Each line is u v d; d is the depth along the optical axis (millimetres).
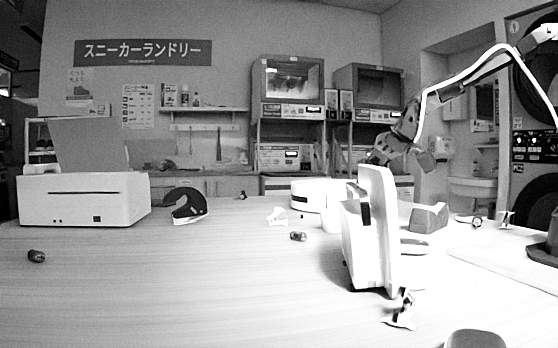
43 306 385
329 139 3470
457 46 2710
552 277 445
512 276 487
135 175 953
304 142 3184
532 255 537
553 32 475
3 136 4155
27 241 696
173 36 2959
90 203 866
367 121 3034
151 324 371
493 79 2501
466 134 2866
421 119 648
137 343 326
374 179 482
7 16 2843
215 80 3109
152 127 2995
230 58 3124
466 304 415
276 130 3314
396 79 3209
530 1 1719
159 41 2922
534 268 494
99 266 564
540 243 612
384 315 402
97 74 2808
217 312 414
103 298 432
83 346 307
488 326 349
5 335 298
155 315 395
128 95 2905
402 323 365
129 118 2930
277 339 351
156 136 3017
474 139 2774
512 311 378
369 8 3378
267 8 3165
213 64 3088
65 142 878
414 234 833
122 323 367
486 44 2523
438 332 349
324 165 2980
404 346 326
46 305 389
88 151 905
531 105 1796
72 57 2723
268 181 2678
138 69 2907
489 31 2260
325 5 3320
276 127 3311
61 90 2729
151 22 2888
